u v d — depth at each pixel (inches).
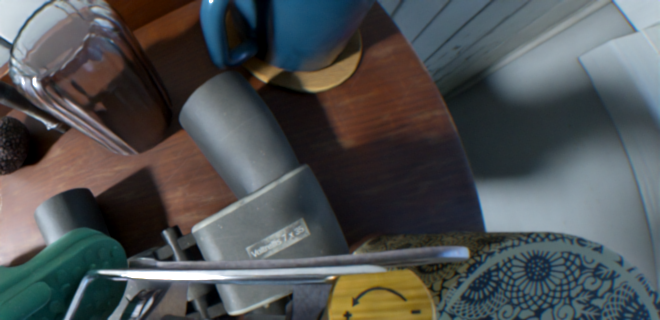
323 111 3.03
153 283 4.76
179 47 5.23
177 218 5.76
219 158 3.94
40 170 8.88
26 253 9.40
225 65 3.40
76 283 2.24
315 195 2.61
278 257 3.05
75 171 7.86
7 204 10.12
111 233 7.05
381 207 2.28
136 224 6.53
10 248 10.01
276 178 3.06
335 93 2.71
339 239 2.35
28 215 9.31
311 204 2.63
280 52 2.89
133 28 5.95
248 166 3.41
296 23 1.98
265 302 3.20
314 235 2.61
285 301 3.21
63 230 6.04
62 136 8.17
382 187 2.23
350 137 2.66
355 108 2.44
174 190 5.78
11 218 9.95
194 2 4.62
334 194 3.10
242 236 3.48
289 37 2.37
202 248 4.12
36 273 2.06
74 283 2.22
